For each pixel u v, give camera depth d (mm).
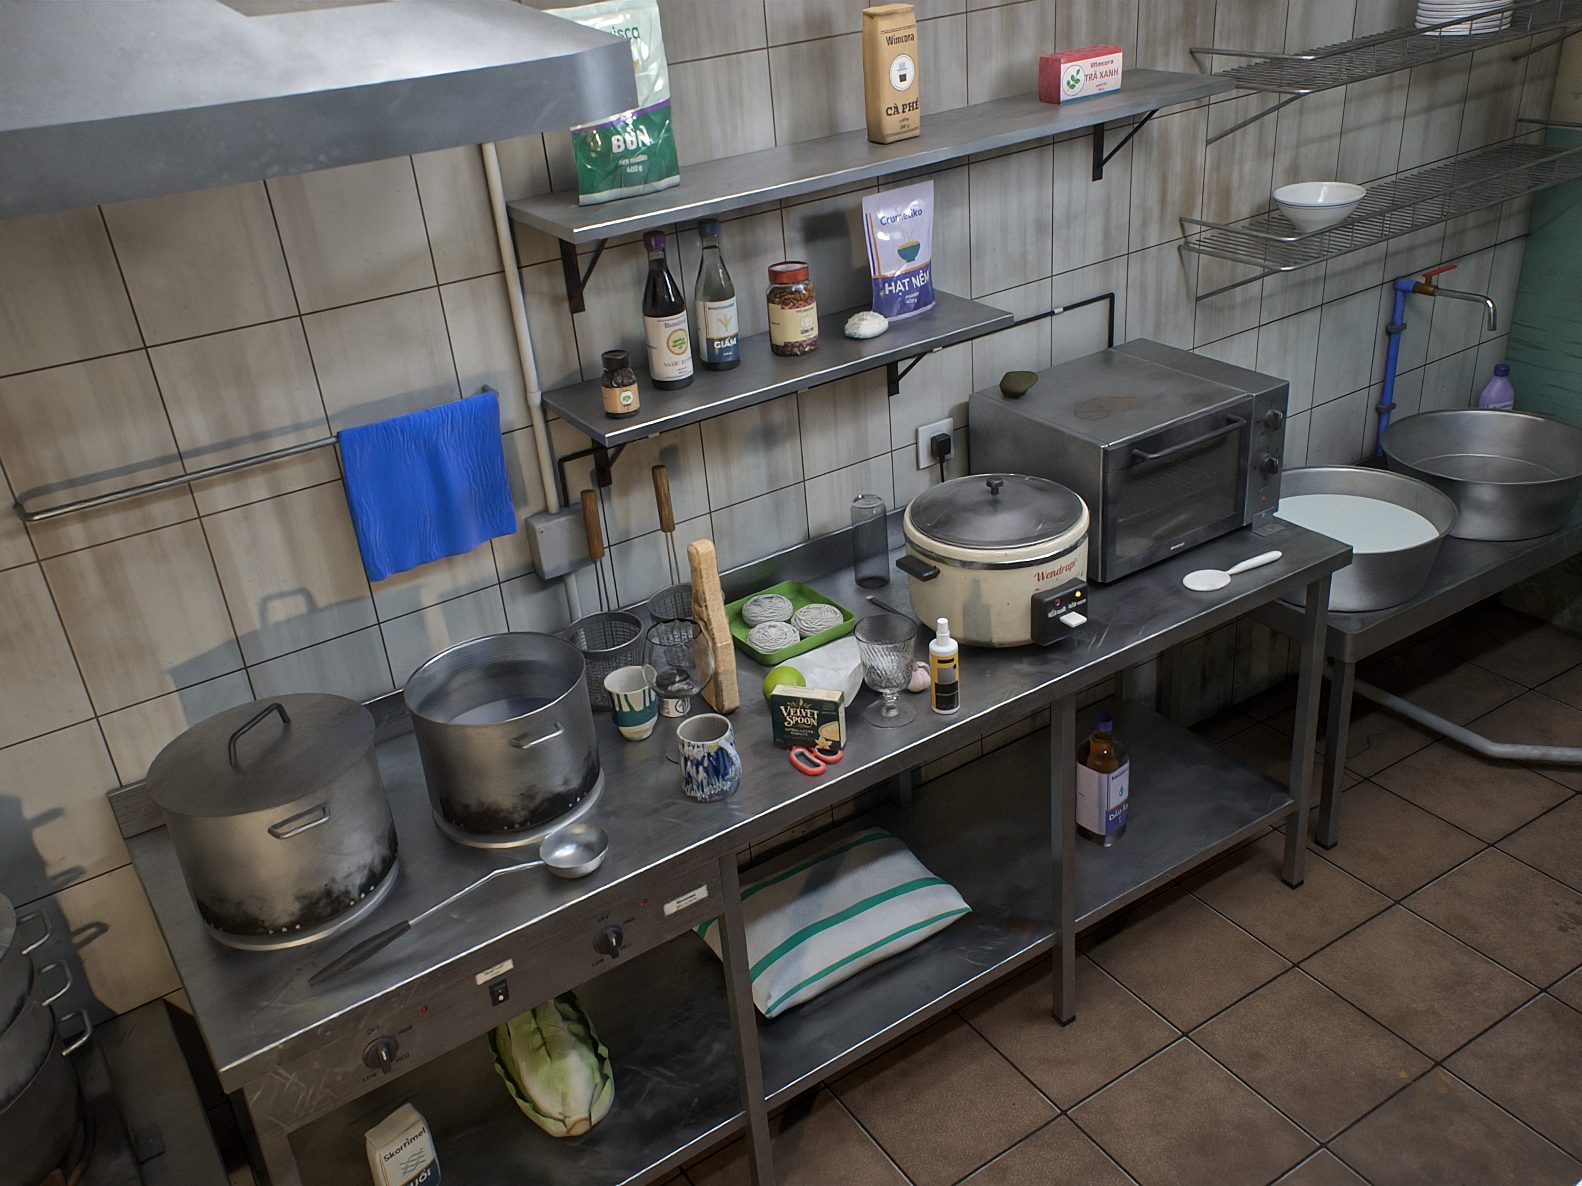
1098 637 2460
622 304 2313
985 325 2437
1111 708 3299
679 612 2575
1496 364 3628
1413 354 3555
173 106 1321
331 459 2139
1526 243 3640
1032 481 2516
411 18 1451
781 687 2203
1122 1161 2486
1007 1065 2682
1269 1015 2751
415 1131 2212
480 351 2207
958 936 2671
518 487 2324
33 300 1862
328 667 2252
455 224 2119
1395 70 2729
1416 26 3017
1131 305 2959
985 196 2649
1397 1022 2721
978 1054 2710
